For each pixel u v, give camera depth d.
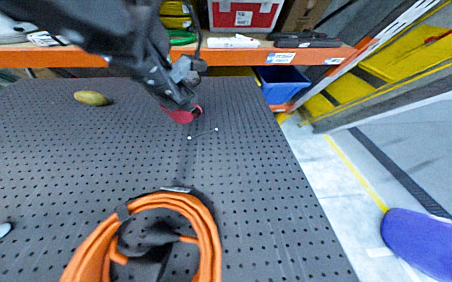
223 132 0.331
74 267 0.140
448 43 0.508
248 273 0.169
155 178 0.249
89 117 0.357
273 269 0.172
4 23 0.425
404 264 0.674
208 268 0.144
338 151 1.134
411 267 0.668
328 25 0.922
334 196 0.887
